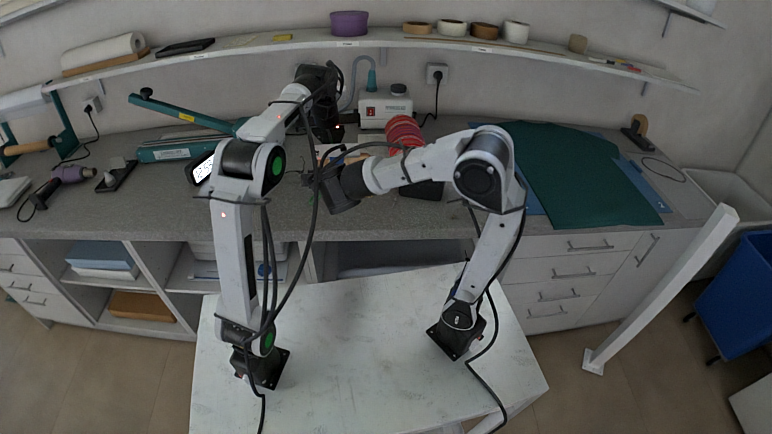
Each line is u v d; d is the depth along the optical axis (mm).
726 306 1258
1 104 951
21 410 998
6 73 973
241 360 514
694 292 1753
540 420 1259
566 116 1426
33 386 1109
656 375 1354
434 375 597
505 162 380
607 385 1353
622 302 1362
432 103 1376
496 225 424
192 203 920
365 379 588
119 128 1300
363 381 585
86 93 1148
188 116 1003
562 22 1123
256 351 485
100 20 951
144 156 1060
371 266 1239
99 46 894
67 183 972
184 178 1015
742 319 1142
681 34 1098
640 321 1134
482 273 489
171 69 1159
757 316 1051
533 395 564
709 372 1310
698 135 1487
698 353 1412
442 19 1075
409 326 678
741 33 1040
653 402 1245
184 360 1408
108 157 1130
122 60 944
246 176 437
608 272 1163
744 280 1151
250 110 1336
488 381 585
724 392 1202
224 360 592
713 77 1229
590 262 1103
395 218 899
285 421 515
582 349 1520
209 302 692
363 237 879
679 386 1284
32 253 945
